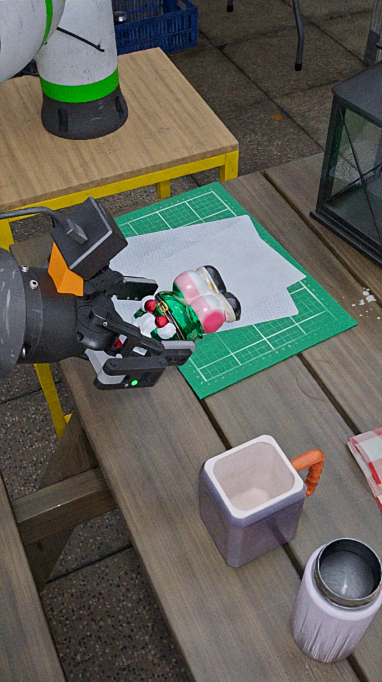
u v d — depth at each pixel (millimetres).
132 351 564
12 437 1658
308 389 818
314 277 943
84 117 1135
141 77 1294
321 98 2658
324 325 879
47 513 1084
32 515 1074
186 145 1142
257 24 3087
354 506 717
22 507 1083
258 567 675
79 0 1004
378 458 728
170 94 1251
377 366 838
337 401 808
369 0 3237
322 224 1011
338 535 696
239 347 858
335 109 884
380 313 896
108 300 567
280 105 2629
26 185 1077
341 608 522
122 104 1178
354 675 608
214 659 619
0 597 958
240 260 960
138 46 2841
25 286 483
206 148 1135
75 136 1154
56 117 1146
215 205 1045
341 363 842
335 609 523
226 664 616
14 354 468
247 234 997
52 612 1380
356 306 905
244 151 2430
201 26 3084
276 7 3201
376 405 800
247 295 915
